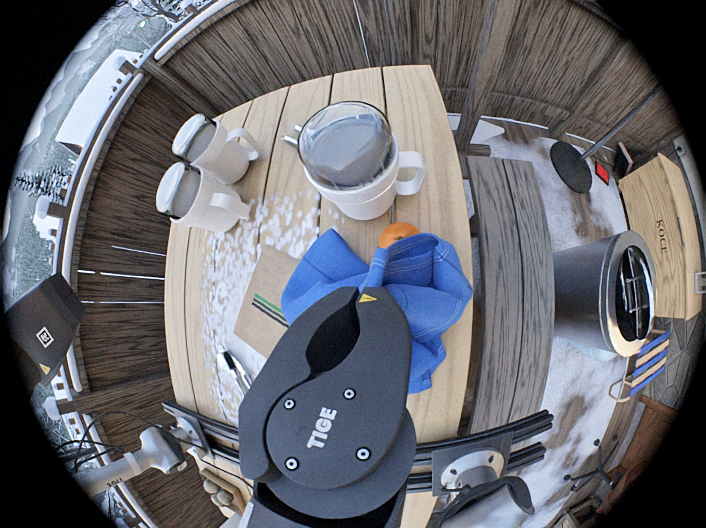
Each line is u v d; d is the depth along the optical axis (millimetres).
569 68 362
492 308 516
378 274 163
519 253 512
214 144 263
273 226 344
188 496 467
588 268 358
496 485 119
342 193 191
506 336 495
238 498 283
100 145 329
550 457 622
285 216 341
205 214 277
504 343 494
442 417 251
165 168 746
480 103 608
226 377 336
